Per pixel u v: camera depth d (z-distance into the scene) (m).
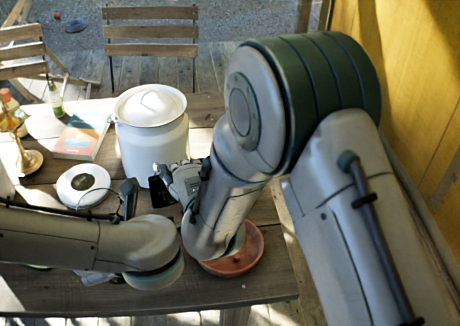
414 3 1.778
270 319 1.505
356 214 0.209
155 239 0.439
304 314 1.519
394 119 2.120
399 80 2.028
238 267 0.832
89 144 1.079
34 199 0.948
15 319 1.408
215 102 1.283
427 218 1.828
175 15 1.637
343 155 0.213
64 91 2.408
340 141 0.220
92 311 0.740
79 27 3.331
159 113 0.884
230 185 0.375
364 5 2.316
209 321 1.486
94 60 2.949
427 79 1.764
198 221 0.502
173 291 0.788
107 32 1.671
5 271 0.785
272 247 0.880
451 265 1.628
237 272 0.793
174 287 0.795
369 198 0.202
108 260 0.416
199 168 0.695
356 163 0.209
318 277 0.235
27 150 1.053
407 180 2.012
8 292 0.747
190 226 0.542
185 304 0.767
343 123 0.224
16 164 0.989
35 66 1.588
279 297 0.792
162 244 0.434
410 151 1.974
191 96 1.304
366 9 2.299
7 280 0.769
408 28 1.871
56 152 1.049
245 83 0.238
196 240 0.532
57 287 0.772
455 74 1.546
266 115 0.228
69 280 0.787
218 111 1.248
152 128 0.866
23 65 1.572
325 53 0.234
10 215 0.364
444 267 1.657
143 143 0.883
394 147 2.140
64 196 0.927
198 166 0.700
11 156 1.060
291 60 0.224
